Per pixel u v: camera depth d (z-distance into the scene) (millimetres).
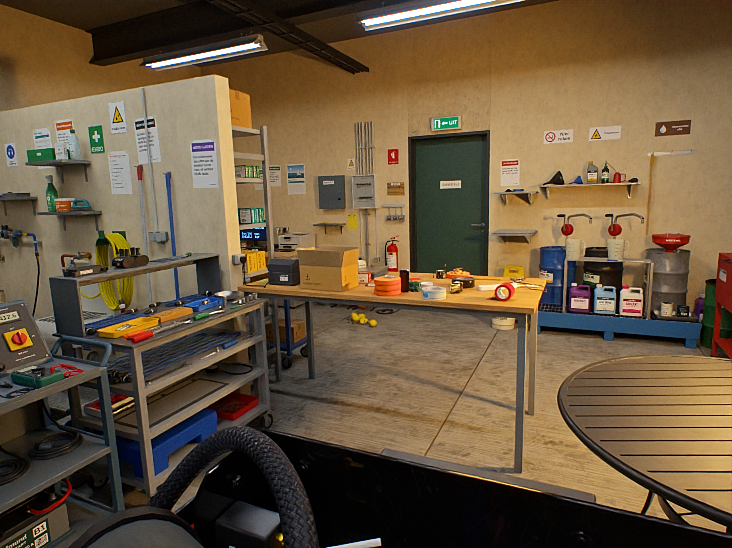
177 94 2904
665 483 1153
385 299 2523
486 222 5467
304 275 2799
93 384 2148
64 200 3350
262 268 3508
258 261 3461
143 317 2330
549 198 5138
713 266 4605
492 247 5484
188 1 4562
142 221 3159
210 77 2777
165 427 2162
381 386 3534
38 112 3495
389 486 263
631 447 1322
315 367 3965
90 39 5320
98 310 3550
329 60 5272
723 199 4486
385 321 5328
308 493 289
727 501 1086
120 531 188
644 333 4289
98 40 5297
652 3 4476
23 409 2004
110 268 2387
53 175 3539
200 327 2343
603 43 4695
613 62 4685
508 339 4558
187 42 4713
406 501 259
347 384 3590
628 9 4563
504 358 4047
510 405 3161
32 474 1708
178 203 3046
